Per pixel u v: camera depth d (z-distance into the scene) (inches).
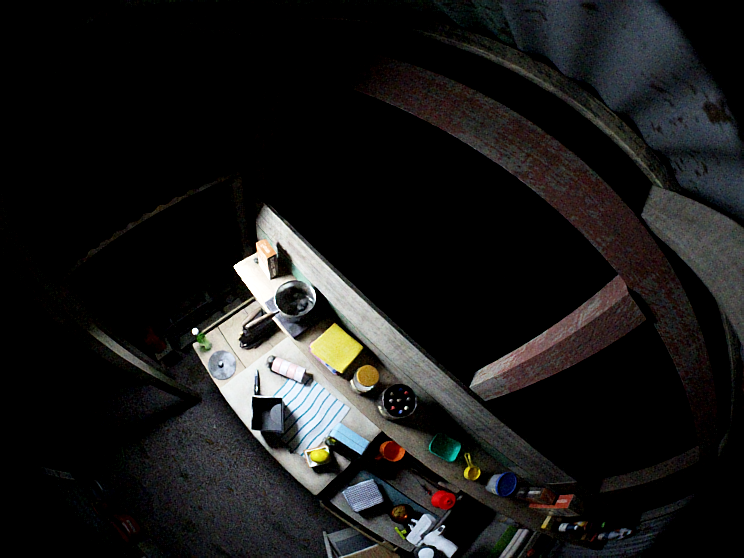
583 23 2.70
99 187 24.65
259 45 20.03
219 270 92.07
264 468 55.02
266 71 21.32
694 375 5.65
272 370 46.79
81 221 21.18
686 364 6.60
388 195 142.58
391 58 13.57
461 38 10.22
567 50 5.21
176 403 57.17
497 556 25.89
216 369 42.90
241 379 43.58
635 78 2.99
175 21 8.63
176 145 36.57
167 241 92.04
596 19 2.07
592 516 17.78
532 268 145.40
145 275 78.79
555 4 2.85
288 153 158.37
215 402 62.88
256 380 43.11
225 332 48.80
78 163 22.08
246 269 40.05
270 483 52.31
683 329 6.93
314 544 41.61
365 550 30.95
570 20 3.03
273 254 36.38
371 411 31.56
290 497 51.20
